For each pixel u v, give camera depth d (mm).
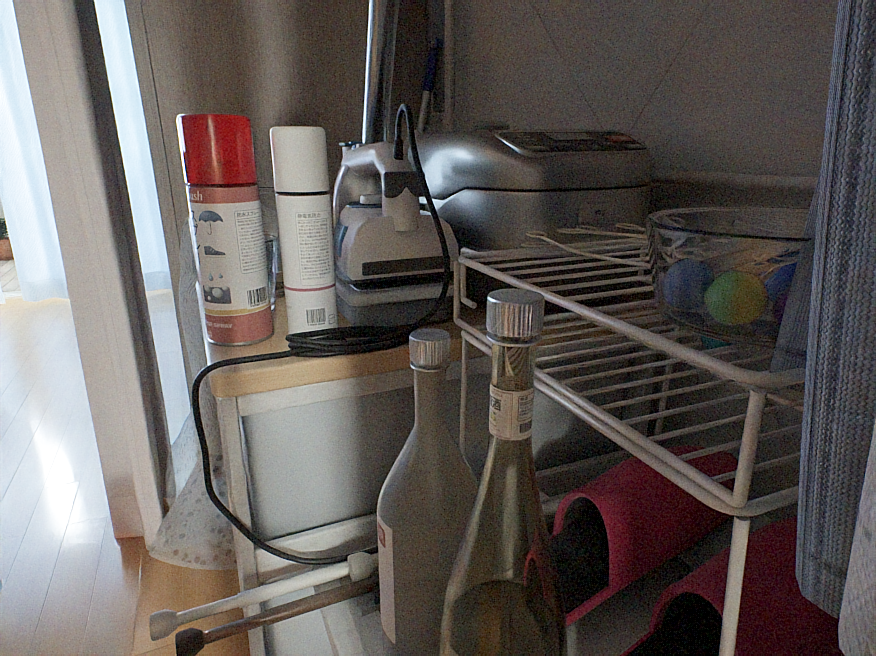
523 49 1031
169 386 1992
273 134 522
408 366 577
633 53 793
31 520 1303
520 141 614
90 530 1266
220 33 1204
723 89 673
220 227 535
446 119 1262
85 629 1015
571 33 907
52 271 2989
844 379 128
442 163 673
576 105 916
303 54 1276
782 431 307
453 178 656
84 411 1815
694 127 716
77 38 924
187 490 1049
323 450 595
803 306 227
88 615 1045
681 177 702
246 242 549
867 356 123
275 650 647
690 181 692
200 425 521
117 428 1149
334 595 524
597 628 507
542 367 676
